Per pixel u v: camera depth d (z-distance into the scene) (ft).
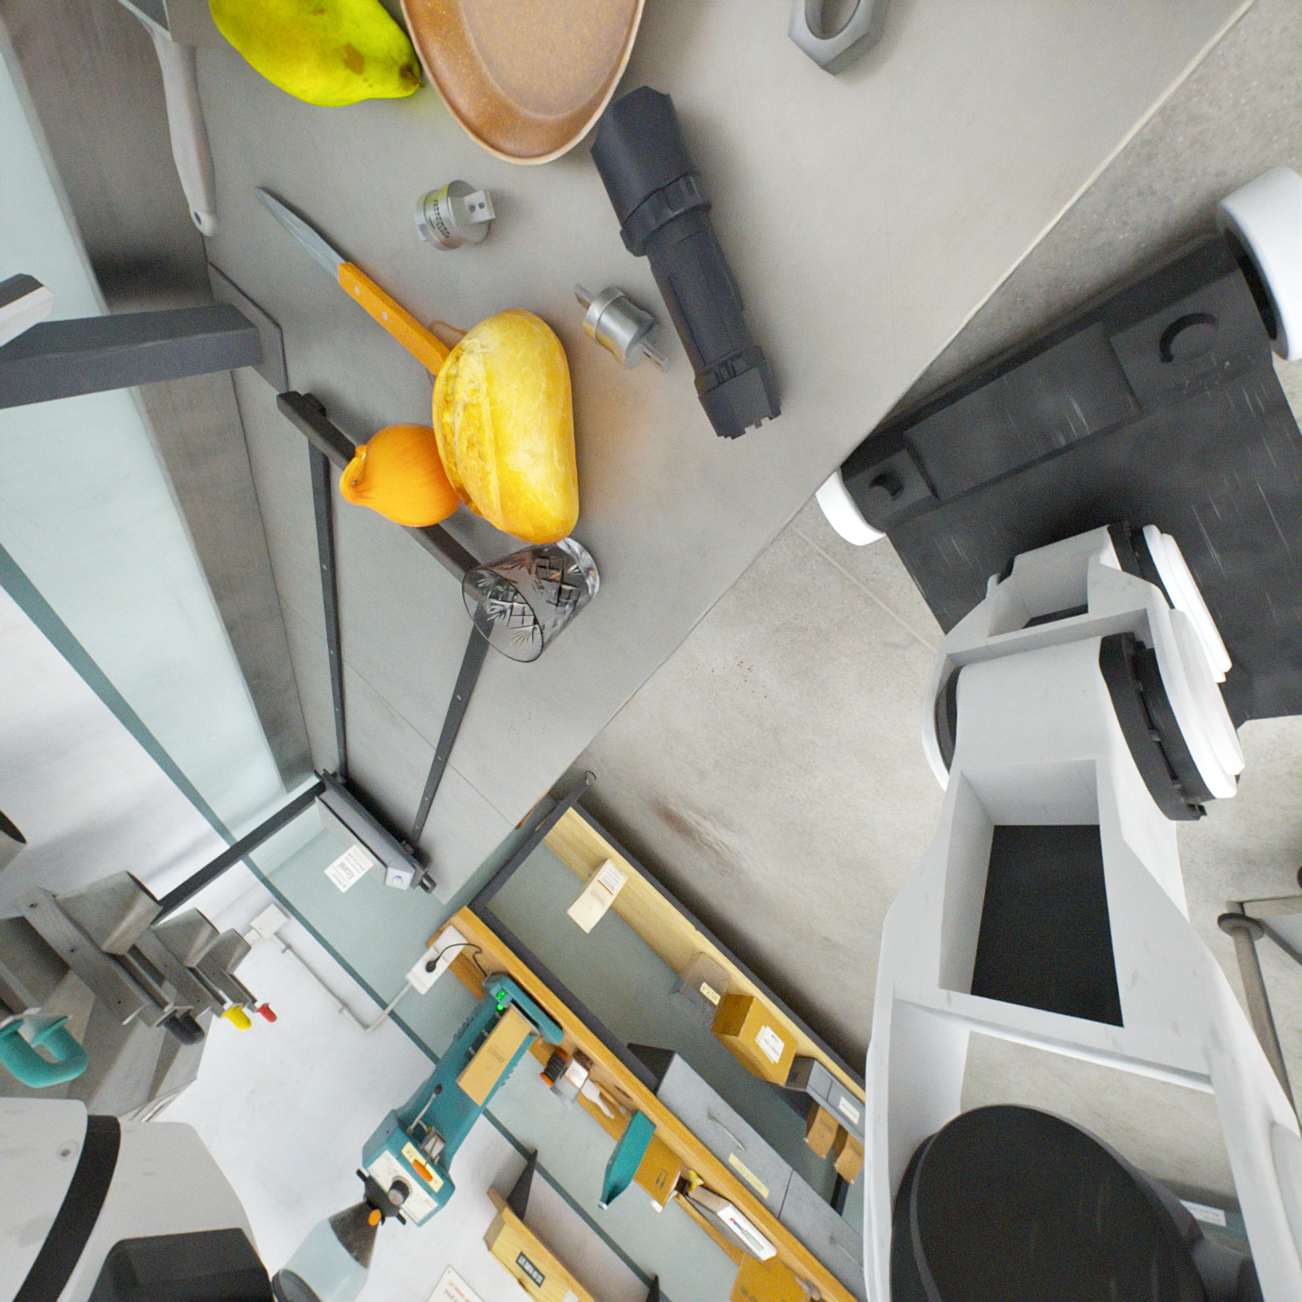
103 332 1.415
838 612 4.027
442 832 3.779
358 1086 6.155
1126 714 1.187
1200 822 3.379
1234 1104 0.666
